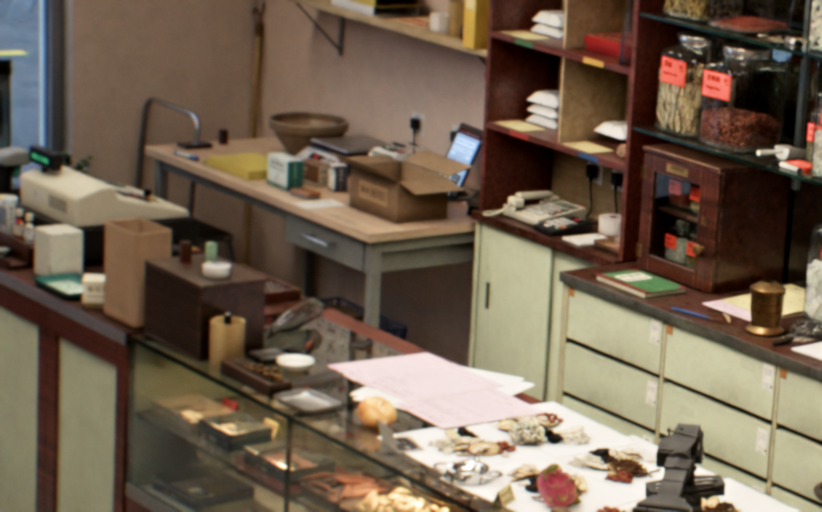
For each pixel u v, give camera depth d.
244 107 9.518
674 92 7.224
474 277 8.030
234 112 9.493
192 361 6.249
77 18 8.971
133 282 6.113
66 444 6.431
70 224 6.689
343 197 8.220
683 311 6.905
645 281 7.157
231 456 6.395
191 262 6.046
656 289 7.075
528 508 5.071
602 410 7.235
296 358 5.931
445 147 8.603
